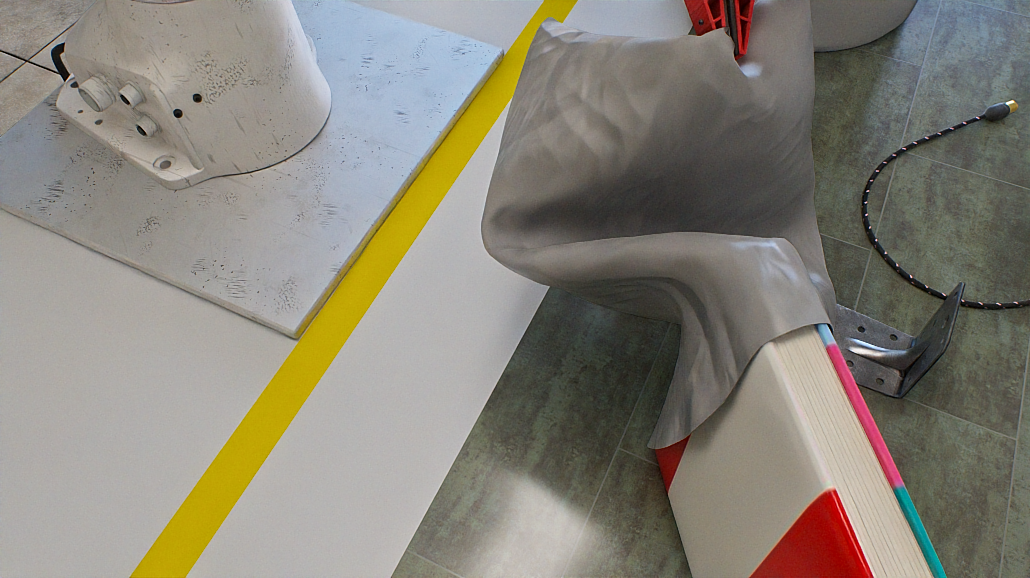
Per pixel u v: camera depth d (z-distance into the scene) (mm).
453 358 524
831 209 591
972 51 691
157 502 471
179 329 539
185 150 582
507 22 723
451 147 634
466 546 453
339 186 597
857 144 629
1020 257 564
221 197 592
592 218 418
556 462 481
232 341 534
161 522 464
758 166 393
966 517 459
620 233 428
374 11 717
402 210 597
